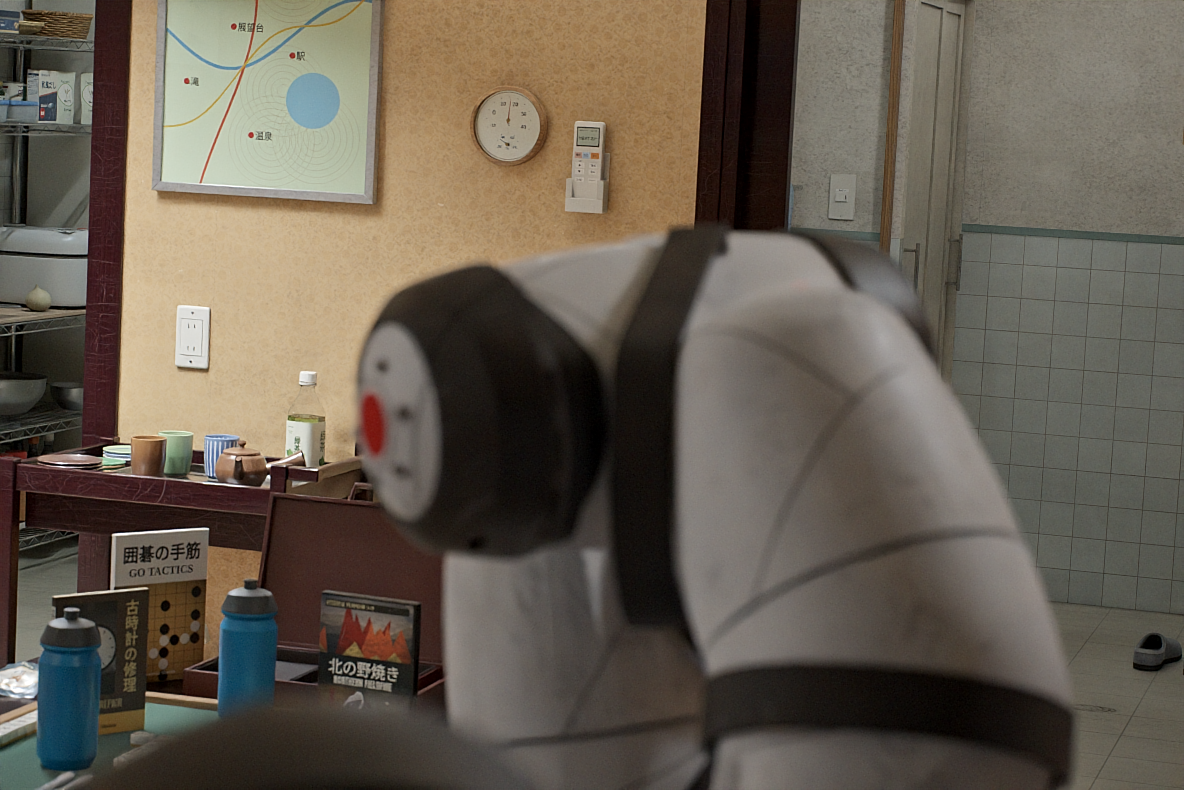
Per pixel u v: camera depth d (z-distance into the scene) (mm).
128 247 5306
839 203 7179
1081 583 8132
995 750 817
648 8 4953
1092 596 8125
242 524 4859
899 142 7126
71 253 7954
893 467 842
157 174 5251
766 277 969
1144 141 7969
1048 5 8019
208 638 5086
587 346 915
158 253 5288
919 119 7403
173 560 3781
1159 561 8057
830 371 858
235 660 3464
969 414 8190
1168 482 8030
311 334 5206
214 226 5248
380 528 3840
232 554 5294
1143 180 7979
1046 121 8049
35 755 3289
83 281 7994
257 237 5223
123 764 380
